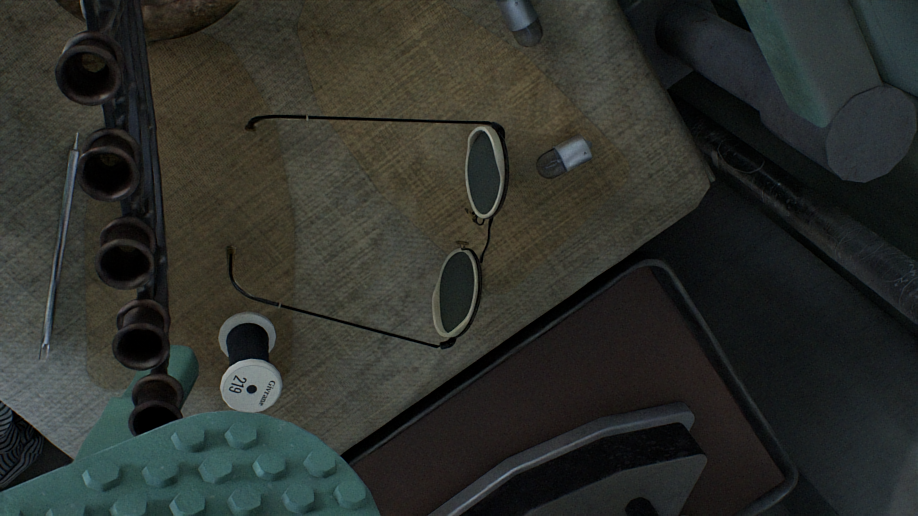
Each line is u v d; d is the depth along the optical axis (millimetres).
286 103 498
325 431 591
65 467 81
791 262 1094
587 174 555
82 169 233
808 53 402
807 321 1019
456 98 517
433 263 558
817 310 1022
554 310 616
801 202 650
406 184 532
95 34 233
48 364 530
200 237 518
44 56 462
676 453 629
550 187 553
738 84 502
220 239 521
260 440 90
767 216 1167
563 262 578
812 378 962
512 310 584
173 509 81
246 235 523
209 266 526
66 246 505
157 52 472
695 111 806
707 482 709
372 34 492
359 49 494
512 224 558
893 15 560
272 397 507
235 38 479
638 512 620
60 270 505
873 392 911
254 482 86
